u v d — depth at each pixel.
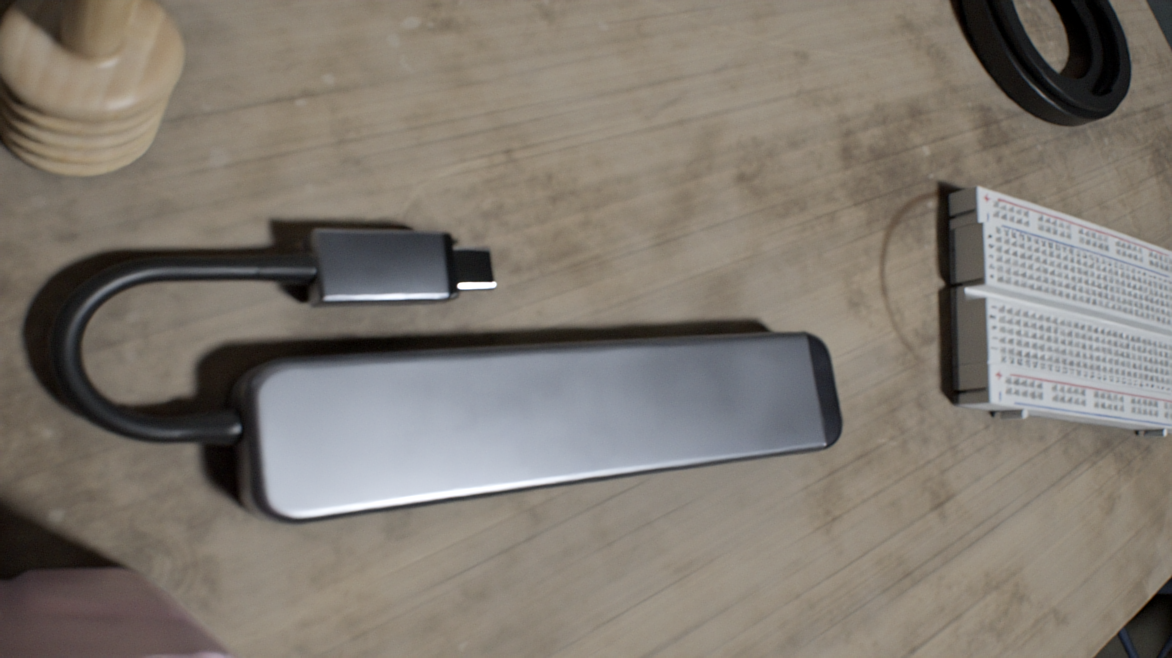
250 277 0.122
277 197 0.132
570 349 0.139
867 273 0.187
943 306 0.197
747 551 0.161
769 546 0.163
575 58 0.162
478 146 0.149
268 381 0.117
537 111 0.156
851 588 0.170
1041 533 0.199
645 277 0.161
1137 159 0.248
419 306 0.139
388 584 0.130
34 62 0.095
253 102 0.133
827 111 0.190
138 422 0.112
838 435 0.162
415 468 0.124
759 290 0.173
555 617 0.141
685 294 0.164
